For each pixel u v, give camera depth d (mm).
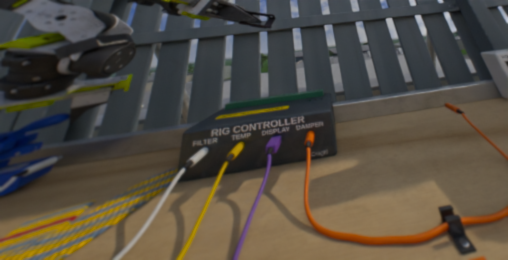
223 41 619
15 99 249
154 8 657
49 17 264
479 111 335
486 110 336
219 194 206
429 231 139
